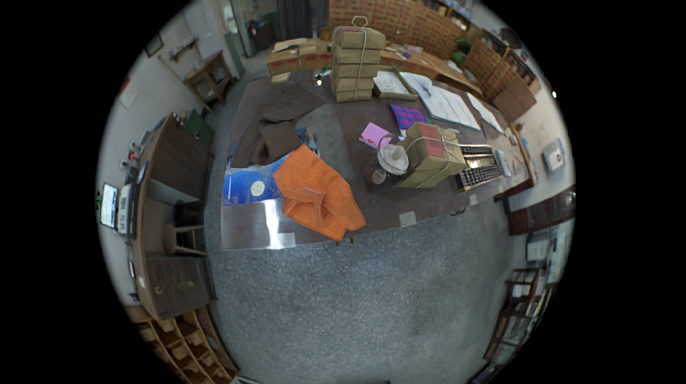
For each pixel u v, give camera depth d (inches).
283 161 15.07
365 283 45.69
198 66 37.38
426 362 30.98
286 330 38.71
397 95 17.94
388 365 32.96
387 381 28.06
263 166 14.85
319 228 13.00
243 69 78.18
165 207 36.08
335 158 15.41
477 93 49.01
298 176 14.37
